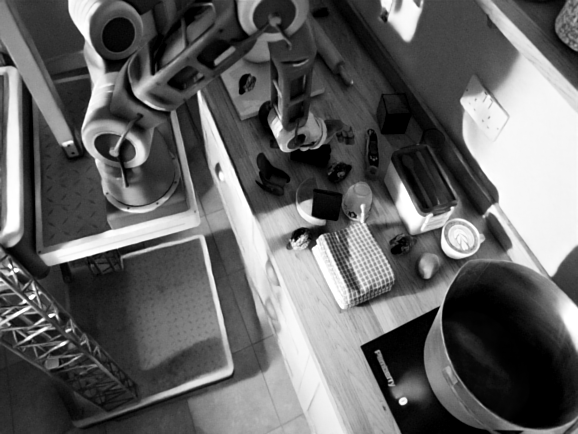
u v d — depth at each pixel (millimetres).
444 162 1319
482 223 1223
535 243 1104
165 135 970
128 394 1630
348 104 1410
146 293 1837
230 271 2105
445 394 921
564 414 830
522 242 1130
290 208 1210
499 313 1053
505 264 940
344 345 1037
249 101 1367
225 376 1703
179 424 1774
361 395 985
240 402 1827
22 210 846
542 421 862
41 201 918
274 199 1221
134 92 680
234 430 1775
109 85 753
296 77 719
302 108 843
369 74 1482
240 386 1857
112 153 751
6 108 954
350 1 1568
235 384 1860
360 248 1088
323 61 1500
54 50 2556
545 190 1028
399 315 1080
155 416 1783
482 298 1040
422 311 1089
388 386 994
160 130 976
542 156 1007
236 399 1832
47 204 915
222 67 658
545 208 1043
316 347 1031
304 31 633
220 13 585
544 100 959
